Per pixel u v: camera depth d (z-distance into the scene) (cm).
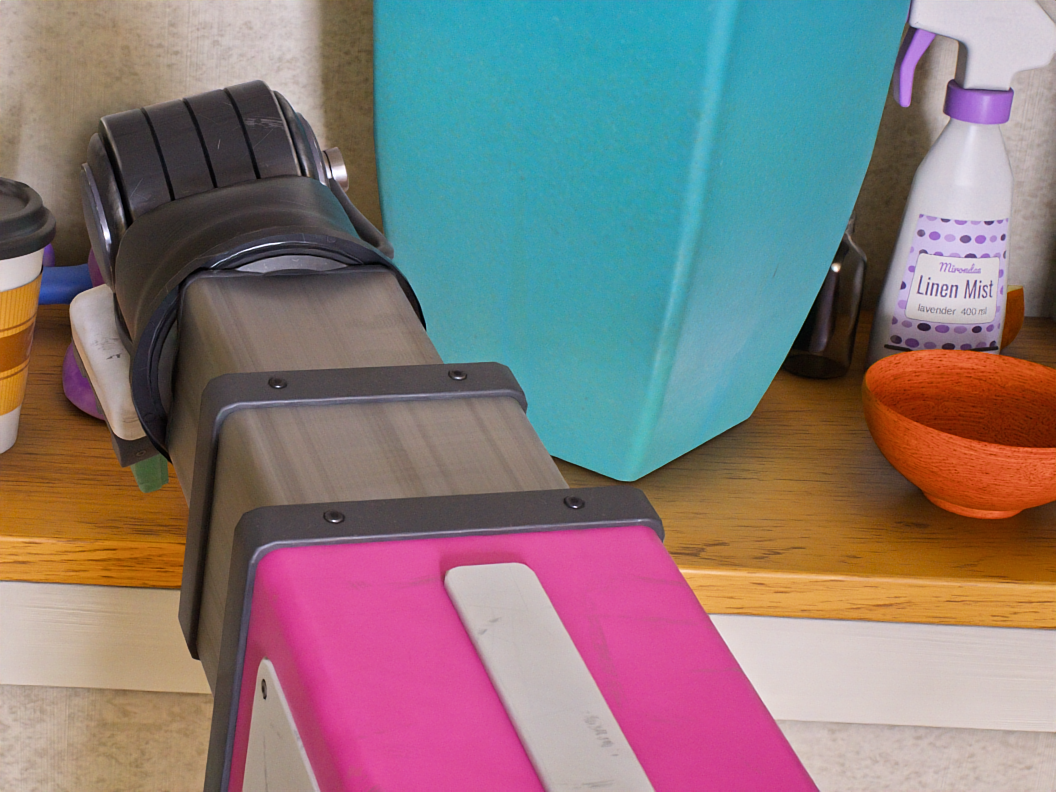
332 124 134.7
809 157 111.4
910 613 107.3
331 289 68.8
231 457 60.4
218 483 61.8
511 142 109.6
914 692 109.9
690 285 106.7
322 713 50.2
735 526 110.6
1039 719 110.5
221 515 61.7
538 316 112.4
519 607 53.1
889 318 127.0
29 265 109.9
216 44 133.0
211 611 63.2
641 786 48.3
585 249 108.9
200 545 63.4
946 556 108.9
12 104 134.2
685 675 52.0
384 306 68.3
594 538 56.2
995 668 109.4
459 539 55.6
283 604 53.2
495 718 50.1
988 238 124.7
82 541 105.9
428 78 111.7
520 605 53.1
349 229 72.9
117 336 86.4
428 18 110.6
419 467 59.7
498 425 61.7
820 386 127.3
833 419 123.2
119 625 108.5
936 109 134.4
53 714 111.0
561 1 105.3
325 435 60.5
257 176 76.5
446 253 114.8
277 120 77.0
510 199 110.8
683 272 106.0
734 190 106.3
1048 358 132.9
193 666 109.3
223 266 69.2
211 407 61.7
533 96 107.9
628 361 109.8
